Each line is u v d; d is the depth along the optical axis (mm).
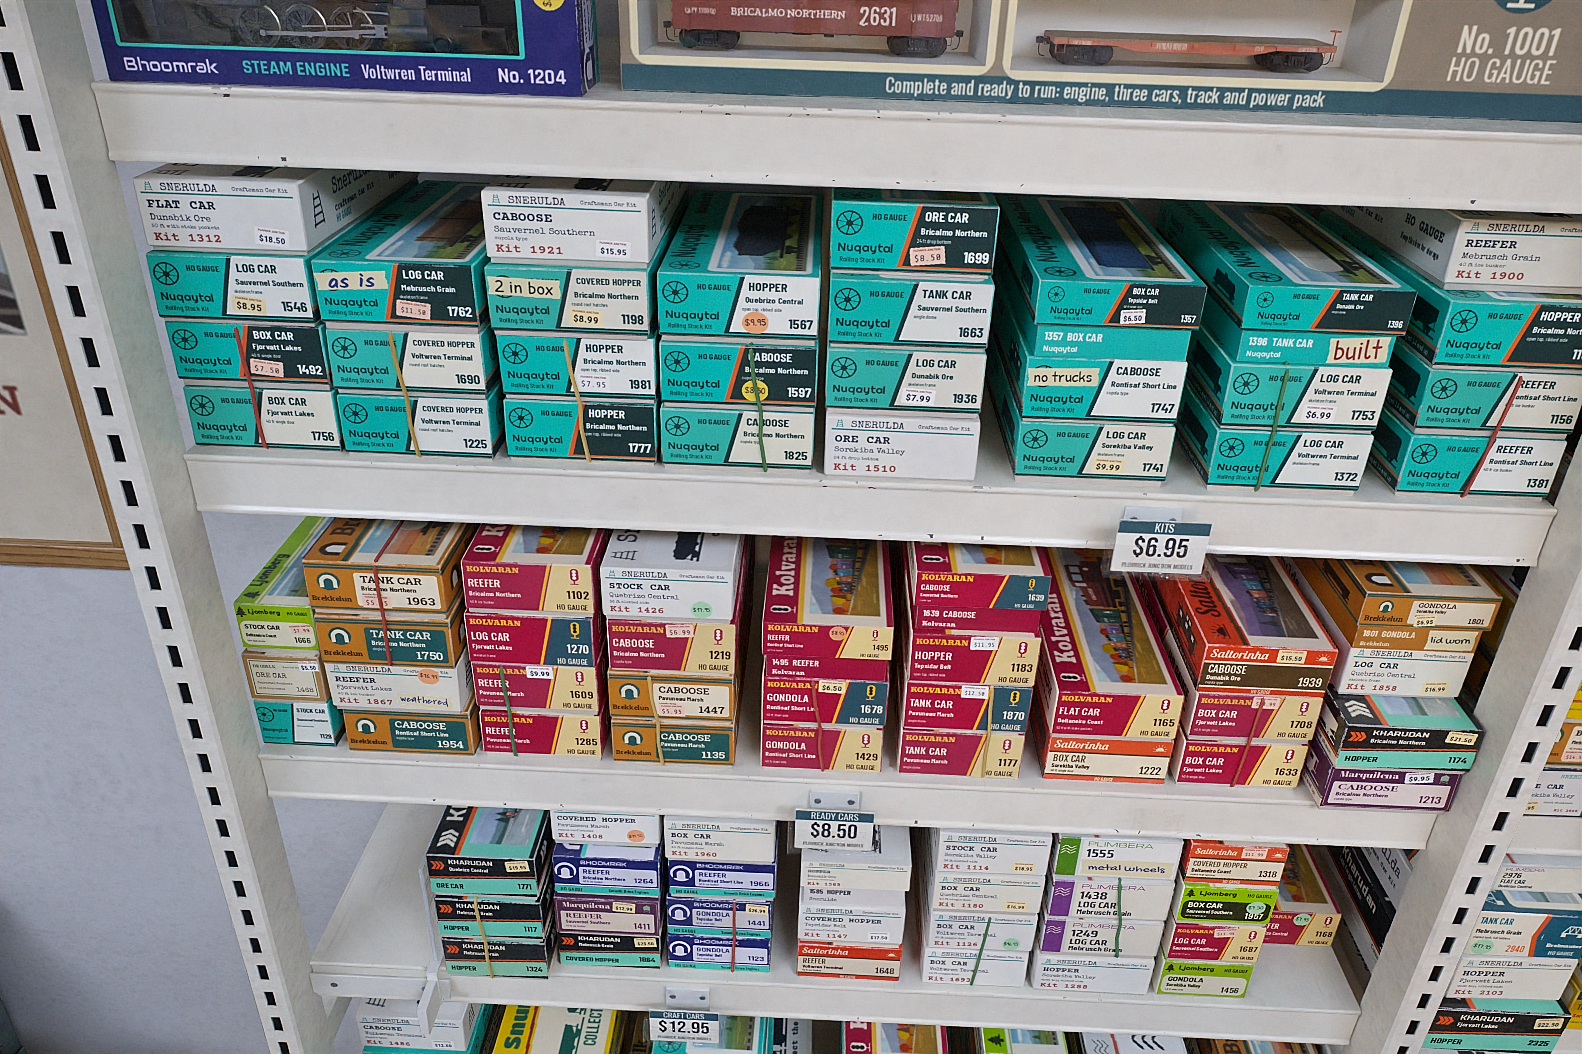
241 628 731
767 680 734
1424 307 632
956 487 657
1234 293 625
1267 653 712
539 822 830
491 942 837
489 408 651
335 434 664
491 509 676
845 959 852
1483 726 716
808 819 748
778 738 756
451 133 575
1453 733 711
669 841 801
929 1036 917
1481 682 775
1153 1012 863
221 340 639
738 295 614
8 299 908
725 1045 904
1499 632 756
